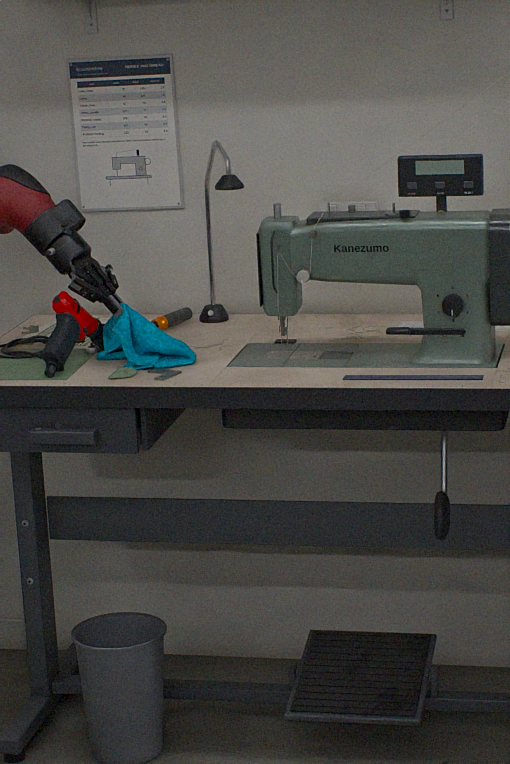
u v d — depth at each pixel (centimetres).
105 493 386.2
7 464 389.3
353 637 358.3
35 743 352.7
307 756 341.4
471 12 344.7
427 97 350.6
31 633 357.8
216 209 365.1
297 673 349.4
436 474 369.6
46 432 318.7
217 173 363.2
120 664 334.1
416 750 341.6
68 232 330.5
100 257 372.9
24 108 368.2
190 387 312.2
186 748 347.3
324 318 360.0
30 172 371.4
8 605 397.9
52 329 362.3
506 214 313.1
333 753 342.1
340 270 320.4
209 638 389.7
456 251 314.5
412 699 337.8
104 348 334.1
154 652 337.2
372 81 352.0
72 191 370.6
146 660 336.0
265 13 353.0
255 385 310.8
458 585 374.7
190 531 353.2
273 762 339.7
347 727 352.8
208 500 350.8
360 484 373.6
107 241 371.7
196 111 360.9
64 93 365.7
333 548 378.4
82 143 367.1
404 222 315.9
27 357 338.9
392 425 319.7
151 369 324.0
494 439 365.1
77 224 334.9
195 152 363.0
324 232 319.4
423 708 345.5
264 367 323.0
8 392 319.6
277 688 352.4
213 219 365.8
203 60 358.0
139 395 314.5
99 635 348.6
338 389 306.7
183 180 365.0
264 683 355.0
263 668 382.6
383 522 344.3
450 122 350.8
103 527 356.9
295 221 323.3
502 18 343.8
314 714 336.9
